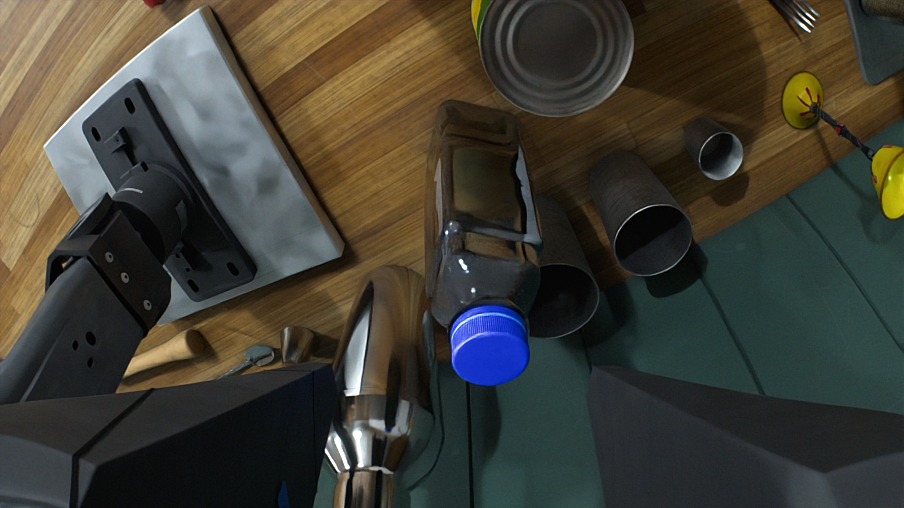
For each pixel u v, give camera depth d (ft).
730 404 0.216
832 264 1.038
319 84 1.148
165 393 0.219
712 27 1.067
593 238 1.382
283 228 1.285
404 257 1.407
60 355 0.594
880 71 1.058
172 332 1.565
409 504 0.914
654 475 0.239
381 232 1.364
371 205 1.321
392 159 1.254
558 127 1.214
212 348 1.598
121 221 0.863
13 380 0.491
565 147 1.241
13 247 1.376
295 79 1.139
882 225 0.983
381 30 1.086
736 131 1.210
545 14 0.768
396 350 1.116
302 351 1.495
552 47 0.798
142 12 1.011
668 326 1.244
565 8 0.762
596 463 1.069
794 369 0.929
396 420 0.965
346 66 1.128
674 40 1.091
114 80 1.043
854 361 0.822
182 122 1.120
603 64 0.811
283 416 0.277
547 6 0.761
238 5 1.034
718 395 0.241
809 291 1.039
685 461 0.204
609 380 0.342
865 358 0.804
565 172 1.277
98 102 1.069
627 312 1.361
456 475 1.254
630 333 1.301
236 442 0.209
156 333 1.570
